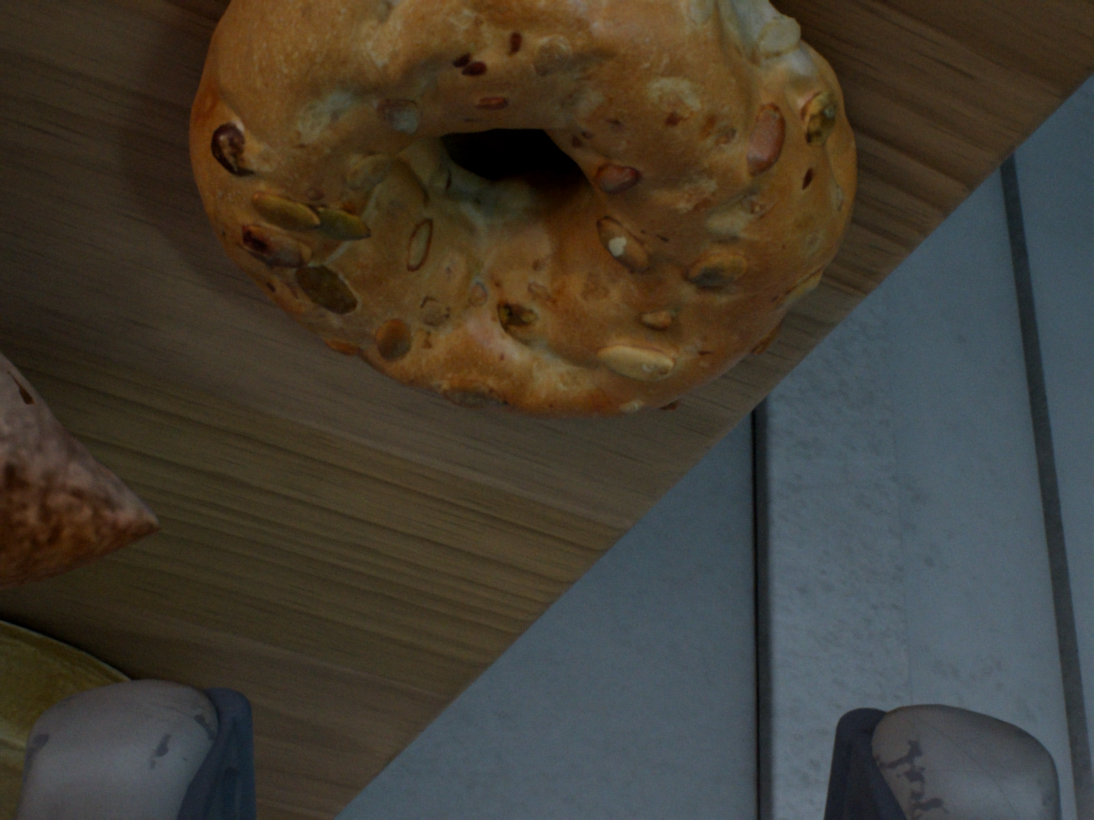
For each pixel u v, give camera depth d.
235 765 0.114
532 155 0.261
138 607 0.371
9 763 0.371
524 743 0.645
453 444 0.319
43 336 0.301
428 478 0.328
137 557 0.355
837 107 0.234
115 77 0.252
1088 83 1.051
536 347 0.260
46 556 0.261
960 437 0.840
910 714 0.114
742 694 0.701
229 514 0.341
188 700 0.113
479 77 0.214
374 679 0.390
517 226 0.253
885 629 0.736
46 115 0.259
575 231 0.246
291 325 0.295
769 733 0.686
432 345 0.259
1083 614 0.819
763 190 0.226
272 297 0.254
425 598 0.362
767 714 0.691
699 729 0.684
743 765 0.685
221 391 0.310
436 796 0.619
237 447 0.323
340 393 0.309
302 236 0.237
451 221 0.251
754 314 0.244
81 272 0.287
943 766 0.109
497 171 0.264
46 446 0.259
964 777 0.108
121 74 0.252
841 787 0.116
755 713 0.700
